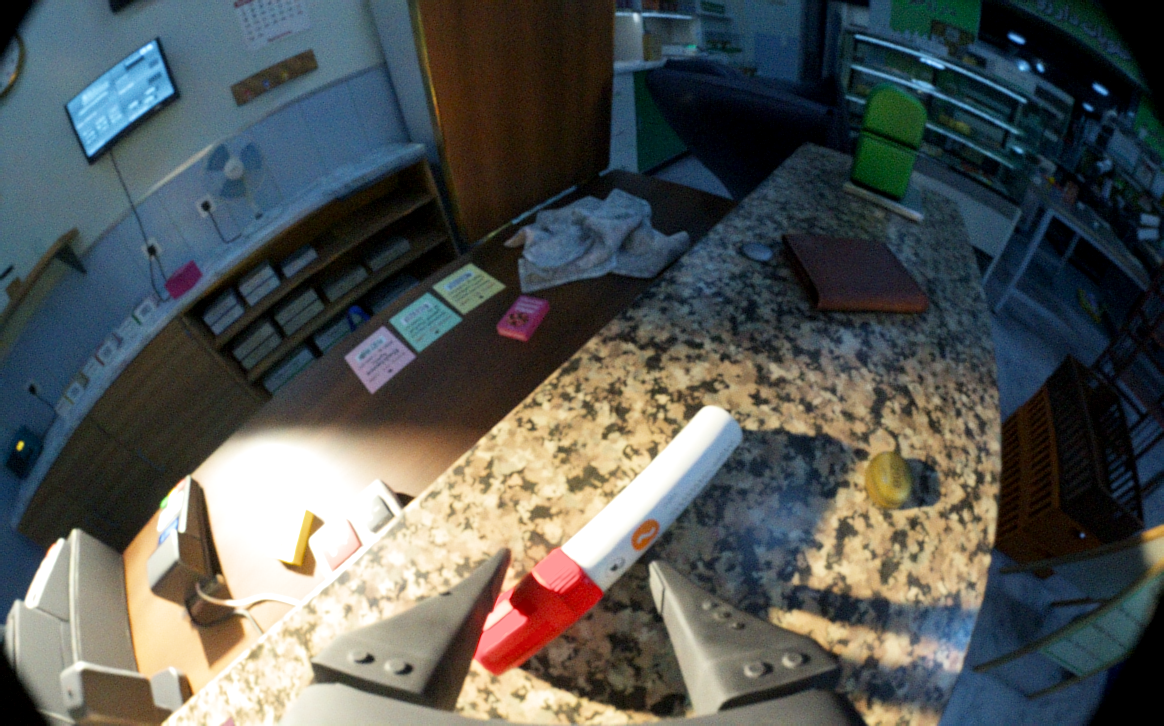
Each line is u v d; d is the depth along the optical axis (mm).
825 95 427
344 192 1147
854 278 211
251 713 80
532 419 192
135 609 192
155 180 762
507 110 499
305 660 107
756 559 128
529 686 105
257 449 376
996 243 1091
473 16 354
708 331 217
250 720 77
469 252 608
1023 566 441
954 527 106
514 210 647
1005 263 1558
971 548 95
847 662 87
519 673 109
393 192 1663
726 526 140
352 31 1087
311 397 427
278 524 289
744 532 137
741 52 3110
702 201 641
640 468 166
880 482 129
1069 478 369
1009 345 1113
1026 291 1334
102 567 182
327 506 318
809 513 135
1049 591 370
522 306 466
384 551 148
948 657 68
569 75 537
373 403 407
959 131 1081
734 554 131
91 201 540
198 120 802
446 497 166
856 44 1411
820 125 435
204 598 224
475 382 411
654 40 1895
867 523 124
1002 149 1026
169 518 259
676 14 2070
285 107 1072
